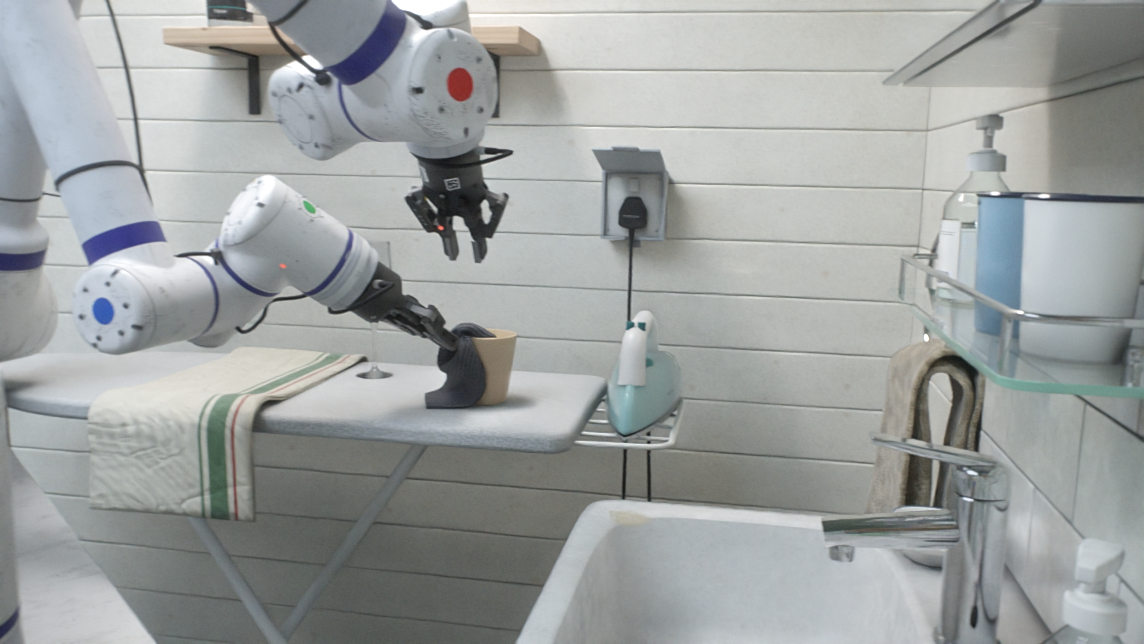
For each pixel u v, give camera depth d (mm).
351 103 905
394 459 1769
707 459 1664
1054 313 573
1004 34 593
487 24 1618
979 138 1175
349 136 958
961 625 755
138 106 1754
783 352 1614
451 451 1746
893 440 755
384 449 1769
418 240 1697
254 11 1687
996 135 1095
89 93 1065
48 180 1809
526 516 1739
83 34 1751
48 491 1912
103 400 1321
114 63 1749
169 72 1733
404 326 1298
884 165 1539
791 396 1622
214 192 1752
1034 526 839
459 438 1246
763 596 1040
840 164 1551
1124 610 546
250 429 1271
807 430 1626
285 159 1718
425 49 833
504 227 1666
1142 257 564
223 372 1522
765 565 1042
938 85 917
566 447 1237
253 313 1201
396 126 881
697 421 1657
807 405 1620
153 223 1083
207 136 1738
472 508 1756
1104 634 545
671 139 1593
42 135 1053
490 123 1643
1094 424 711
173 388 1403
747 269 1603
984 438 1023
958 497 749
